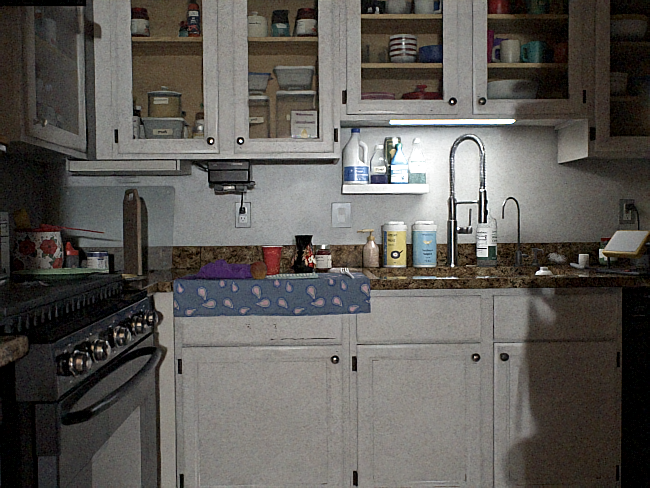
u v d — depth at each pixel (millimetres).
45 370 1173
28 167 2617
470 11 2513
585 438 2280
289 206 2821
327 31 2480
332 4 2481
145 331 1846
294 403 2244
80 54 2383
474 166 2840
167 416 2225
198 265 2798
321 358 2237
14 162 2490
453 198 2754
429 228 2716
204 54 2472
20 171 2542
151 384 1891
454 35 2495
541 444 2275
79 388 1289
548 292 2270
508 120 2556
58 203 2791
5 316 1174
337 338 2233
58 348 1209
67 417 1223
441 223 2844
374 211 2833
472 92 2517
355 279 2204
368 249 2731
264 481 2250
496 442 2263
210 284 2183
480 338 2251
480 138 2837
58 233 2042
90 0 2550
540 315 2252
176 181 2803
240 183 2553
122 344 1539
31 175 2645
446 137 2832
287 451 2249
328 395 2243
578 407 2275
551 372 2268
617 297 2277
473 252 2831
